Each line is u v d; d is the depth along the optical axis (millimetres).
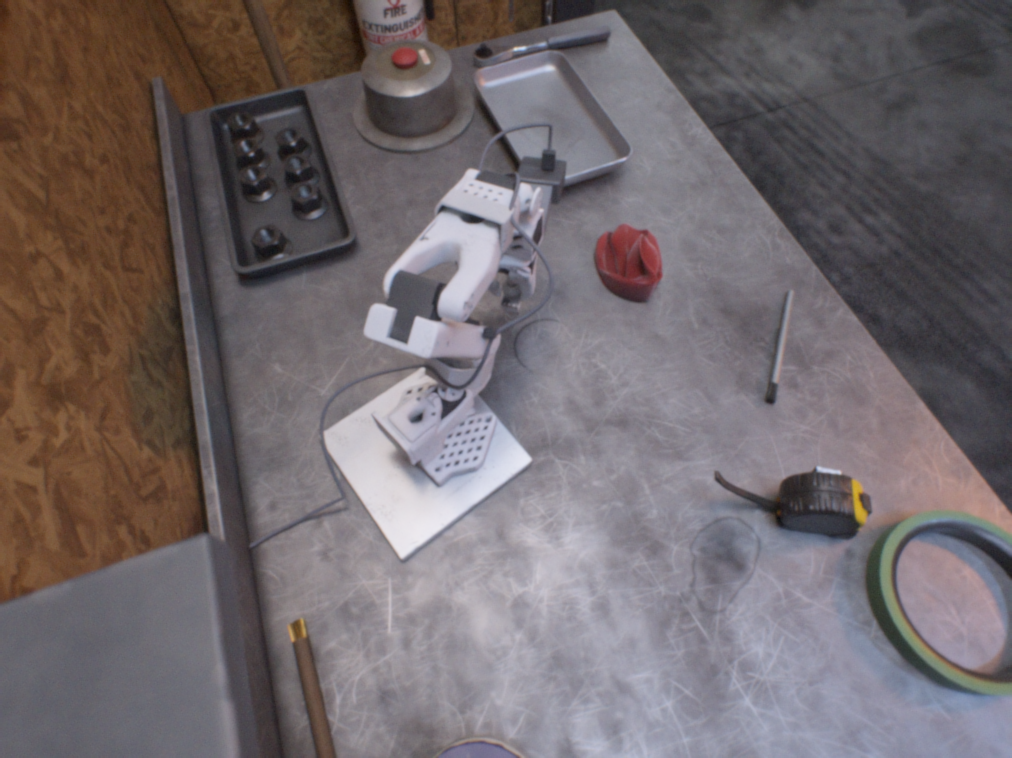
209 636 126
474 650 515
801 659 507
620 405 623
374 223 750
